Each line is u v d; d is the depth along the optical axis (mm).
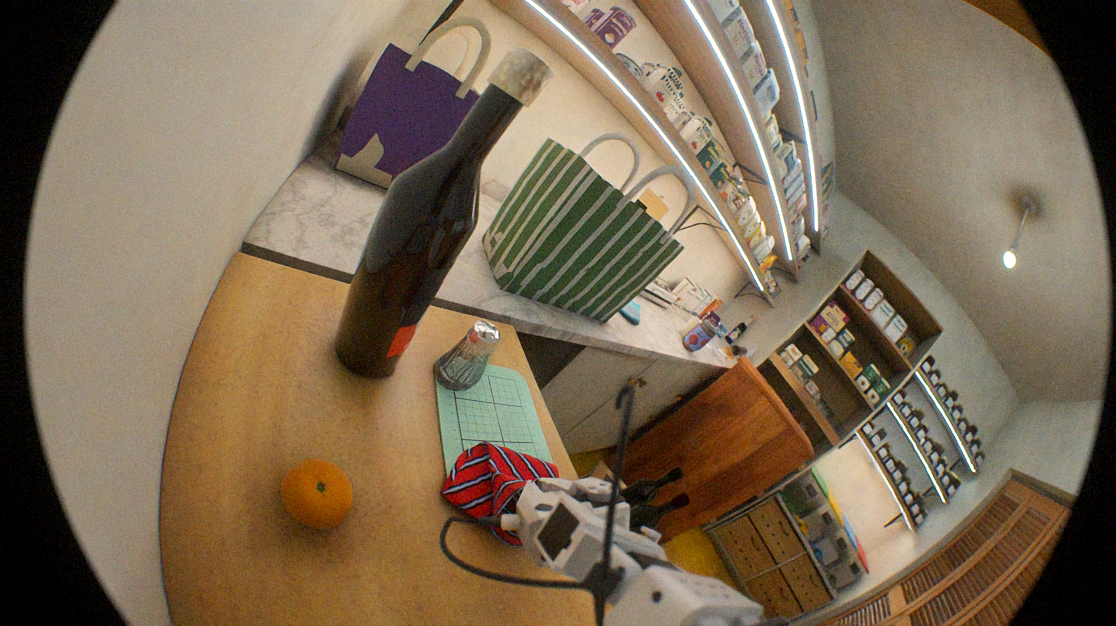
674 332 1204
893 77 586
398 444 226
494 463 261
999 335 585
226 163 121
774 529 1371
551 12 415
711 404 1381
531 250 504
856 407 1509
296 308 234
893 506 1033
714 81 753
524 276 544
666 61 788
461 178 181
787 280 2125
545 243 502
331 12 147
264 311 201
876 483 1212
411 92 404
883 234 1549
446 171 175
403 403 261
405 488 201
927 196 881
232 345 157
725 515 1665
